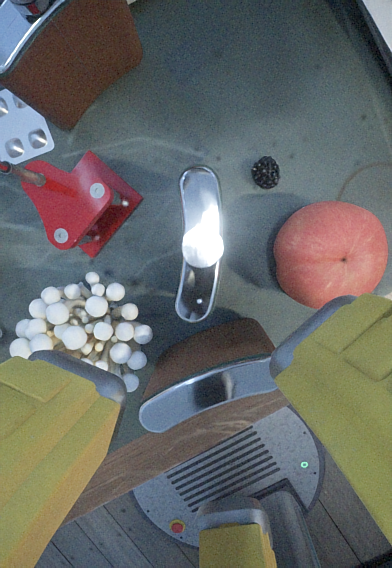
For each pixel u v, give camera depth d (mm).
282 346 59
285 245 232
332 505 1190
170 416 197
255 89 266
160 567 1265
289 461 885
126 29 217
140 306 302
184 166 279
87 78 238
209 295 199
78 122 275
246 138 273
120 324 236
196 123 272
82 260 296
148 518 934
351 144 271
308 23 255
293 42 258
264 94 266
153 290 299
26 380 55
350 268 218
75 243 225
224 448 882
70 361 63
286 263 237
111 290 238
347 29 255
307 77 263
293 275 232
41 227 292
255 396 316
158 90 268
